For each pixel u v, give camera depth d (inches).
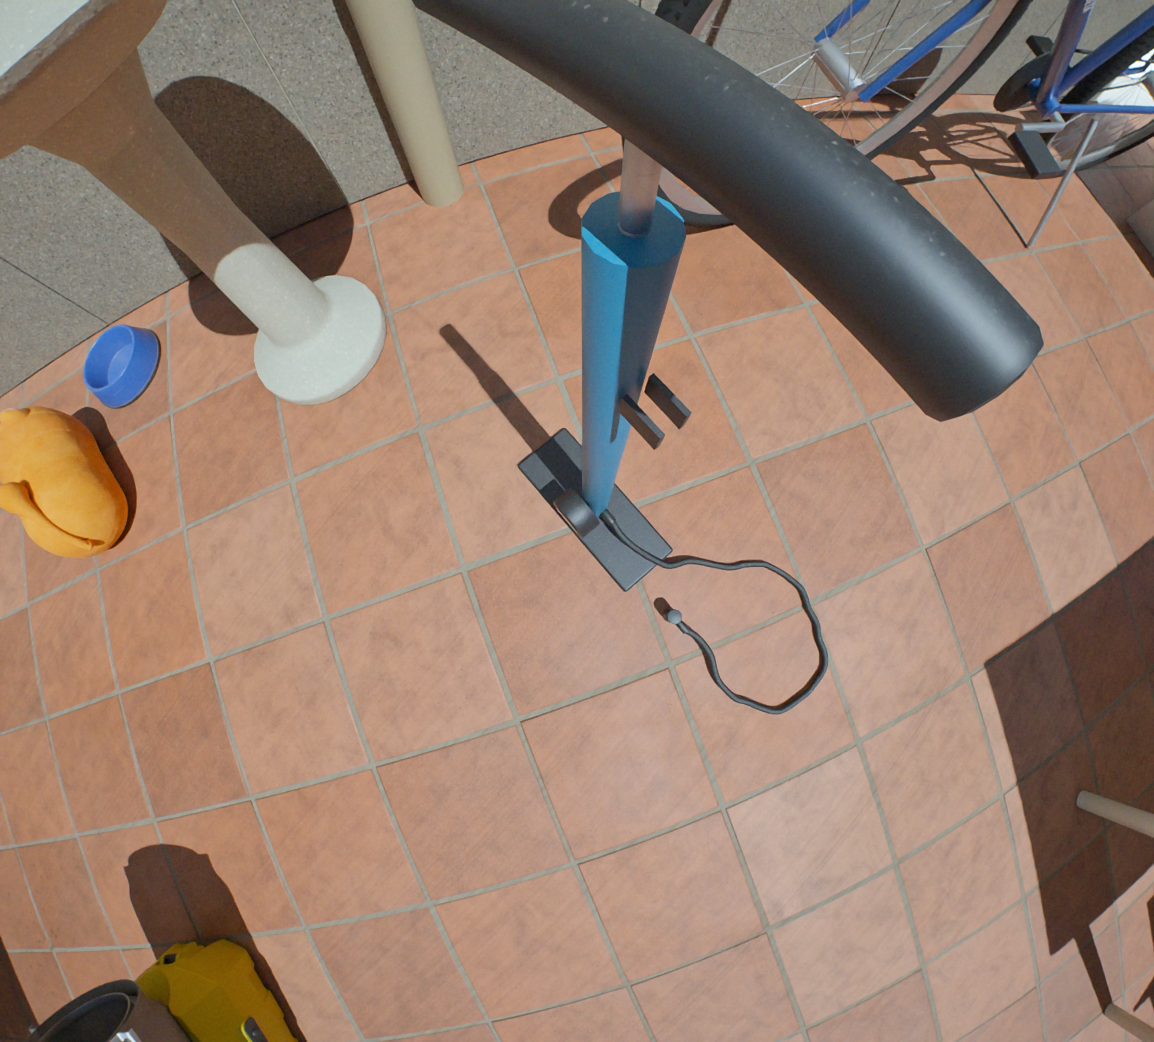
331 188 29.50
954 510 27.46
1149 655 25.43
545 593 26.57
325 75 21.55
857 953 22.28
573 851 23.84
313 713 25.12
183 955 19.09
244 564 26.70
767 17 25.75
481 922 22.96
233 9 15.80
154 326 30.05
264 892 22.87
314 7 17.60
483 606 26.42
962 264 2.69
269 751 24.63
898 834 23.77
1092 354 30.13
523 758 24.86
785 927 22.82
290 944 22.26
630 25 3.13
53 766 23.73
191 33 15.82
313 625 26.12
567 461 27.33
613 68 3.32
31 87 5.92
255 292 20.78
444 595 26.48
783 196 3.09
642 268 5.57
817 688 25.55
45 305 24.95
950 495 27.65
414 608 26.34
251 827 23.67
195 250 17.00
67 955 20.80
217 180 24.56
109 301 28.16
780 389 28.87
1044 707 24.96
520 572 26.77
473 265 30.48
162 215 14.56
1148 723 24.43
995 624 26.08
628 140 3.93
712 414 28.53
